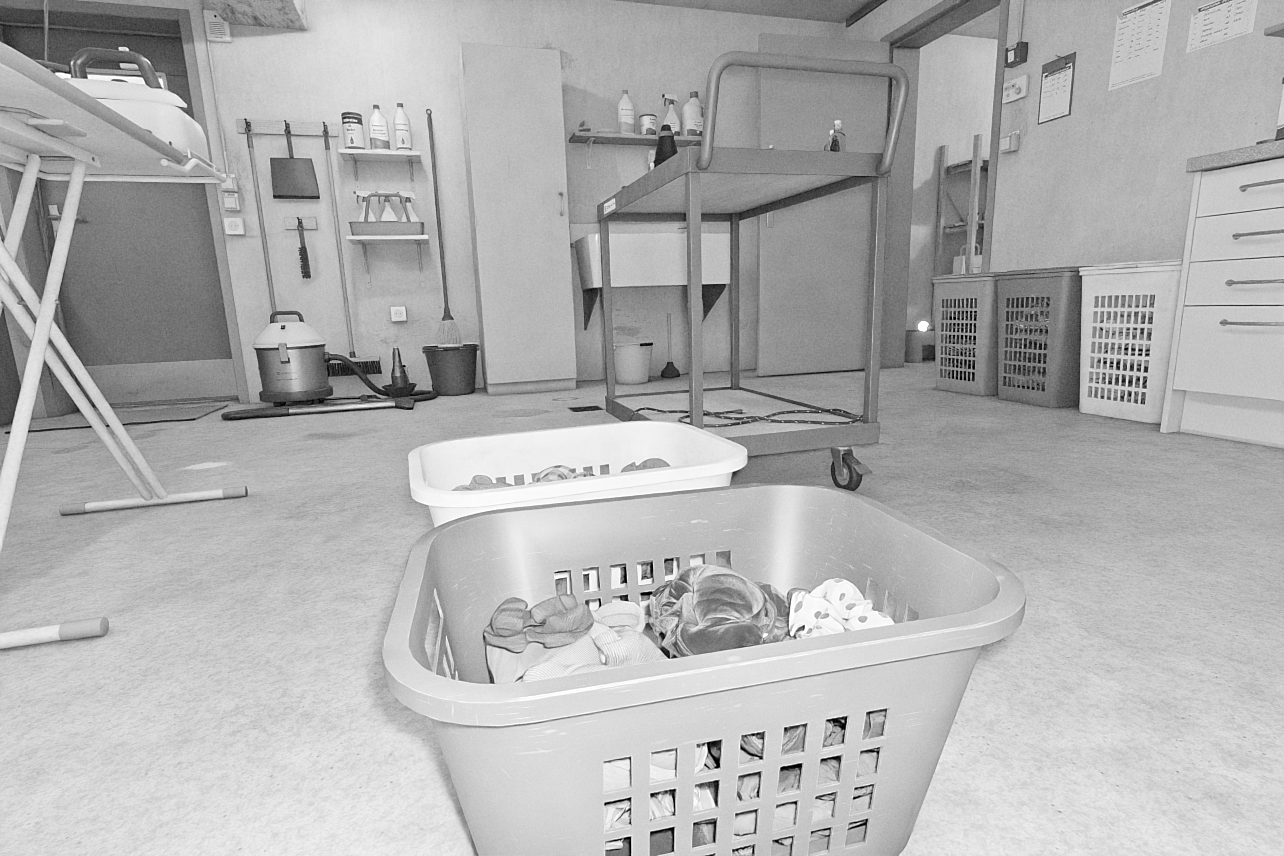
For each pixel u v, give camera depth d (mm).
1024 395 2804
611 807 513
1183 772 659
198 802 664
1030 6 2990
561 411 3031
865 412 1582
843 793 512
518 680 624
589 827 461
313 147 3552
